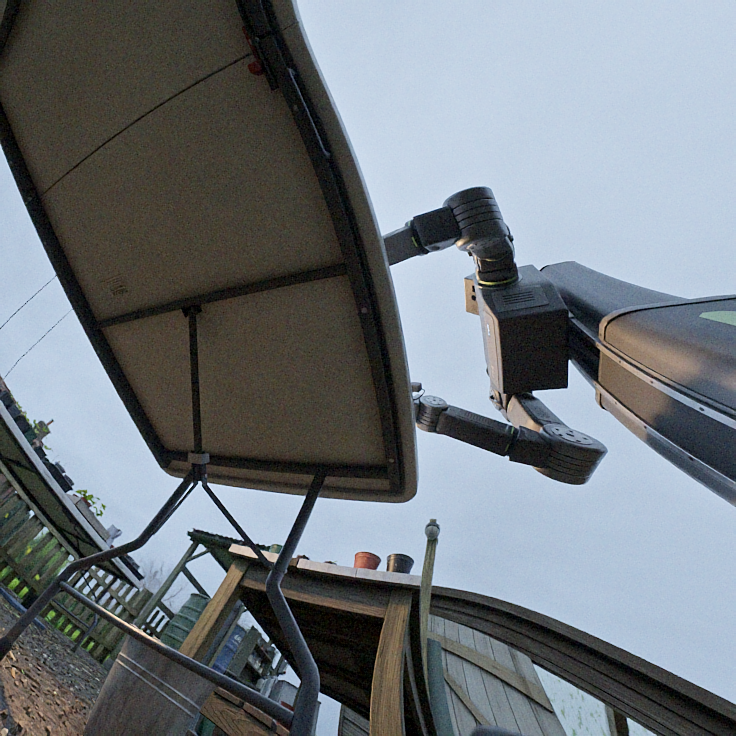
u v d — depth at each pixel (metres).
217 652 2.892
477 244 0.455
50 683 0.733
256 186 0.531
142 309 0.805
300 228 0.532
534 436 0.541
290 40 0.363
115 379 0.947
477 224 0.430
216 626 1.105
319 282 0.564
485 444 0.598
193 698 0.635
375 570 1.017
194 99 0.492
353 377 0.619
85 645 3.039
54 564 2.961
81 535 2.107
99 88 0.553
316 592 1.081
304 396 0.699
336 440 0.713
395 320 0.511
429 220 0.488
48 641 1.466
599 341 0.479
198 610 3.538
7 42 0.583
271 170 0.504
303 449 0.775
